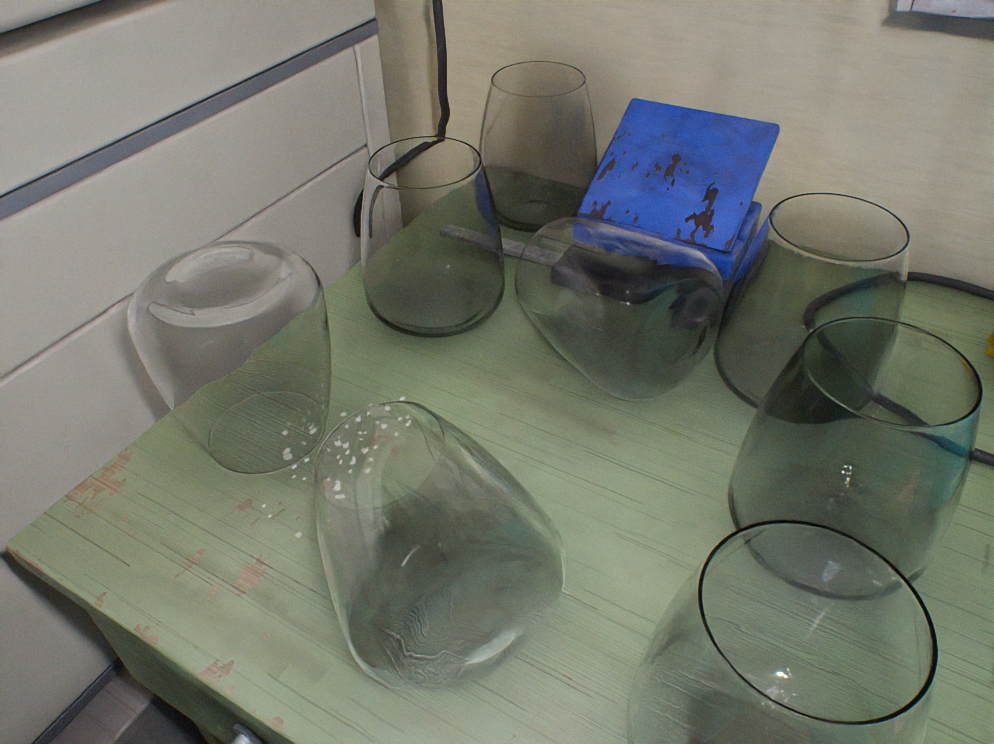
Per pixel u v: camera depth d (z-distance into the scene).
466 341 0.481
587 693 0.311
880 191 0.509
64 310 0.436
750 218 0.499
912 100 0.468
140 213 0.459
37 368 0.433
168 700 0.440
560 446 0.412
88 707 0.554
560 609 0.339
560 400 0.439
